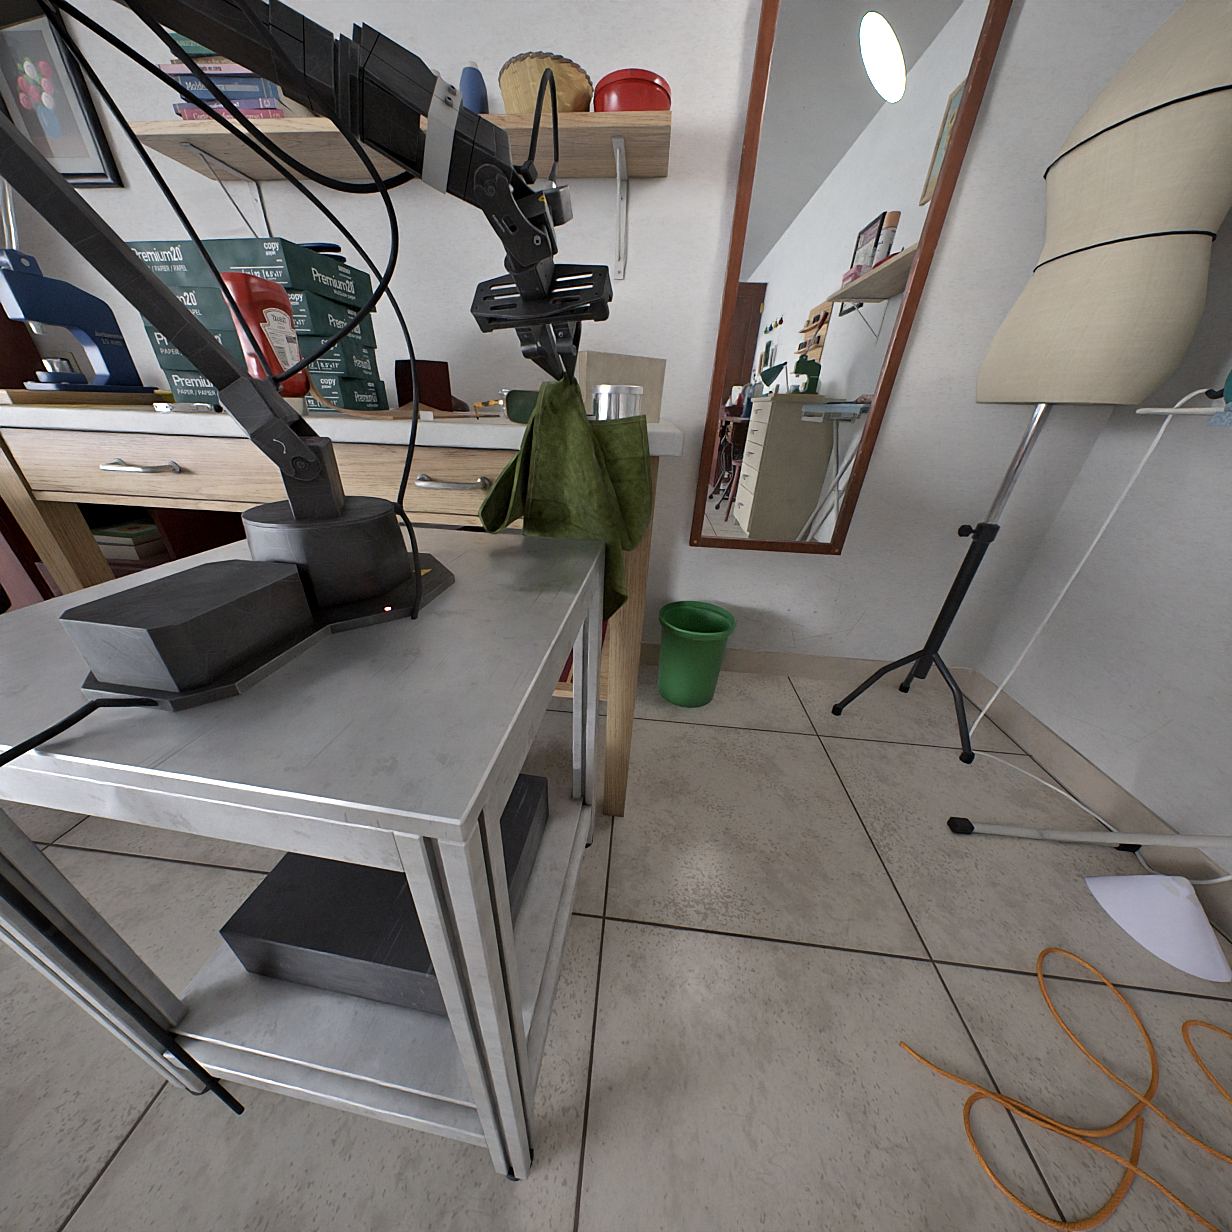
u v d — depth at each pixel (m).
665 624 1.232
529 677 0.308
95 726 0.250
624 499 0.587
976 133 0.870
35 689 0.279
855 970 0.716
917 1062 0.616
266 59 0.275
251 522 0.353
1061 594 0.937
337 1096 0.474
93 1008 0.449
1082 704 1.075
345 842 0.227
